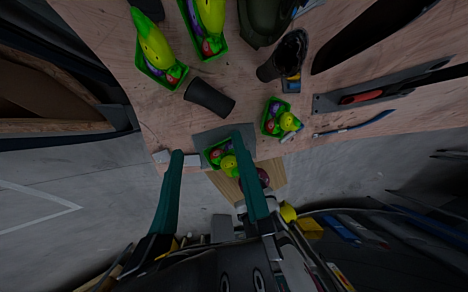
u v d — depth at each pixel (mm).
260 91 305
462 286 1863
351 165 1755
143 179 1388
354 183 1953
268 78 251
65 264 1770
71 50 474
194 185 1494
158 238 66
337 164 1717
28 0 567
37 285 1806
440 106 384
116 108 829
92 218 1541
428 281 1829
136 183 1403
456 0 291
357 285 1677
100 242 1746
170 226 74
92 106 837
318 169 1704
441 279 1867
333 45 244
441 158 1701
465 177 1911
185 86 279
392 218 1955
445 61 322
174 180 106
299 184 1768
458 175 1894
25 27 427
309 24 254
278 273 1341
